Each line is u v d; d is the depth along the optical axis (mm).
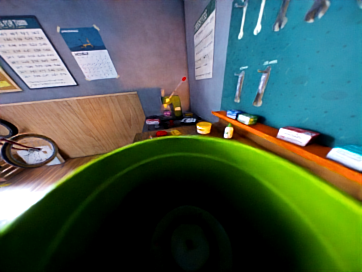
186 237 248
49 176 1576
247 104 598
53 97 1393
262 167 162
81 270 128
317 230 109
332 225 98
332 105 306
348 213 89
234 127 748
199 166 254
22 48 1103
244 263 188
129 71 1371
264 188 166
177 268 208
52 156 1368
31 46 1105
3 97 1308
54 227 123
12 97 1322
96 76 1342
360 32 242
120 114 1658
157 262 222
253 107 565
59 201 131
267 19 409
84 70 1289
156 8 1104
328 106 314
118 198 205
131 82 1444
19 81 1249
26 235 102
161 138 223
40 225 113
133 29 1162
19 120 1472
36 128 1568
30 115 1460
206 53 915
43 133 1626
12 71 1191
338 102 295
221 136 703
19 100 1351
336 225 96
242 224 212
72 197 145
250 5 457
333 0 265
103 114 1615
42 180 1513
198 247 231
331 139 324
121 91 1486
